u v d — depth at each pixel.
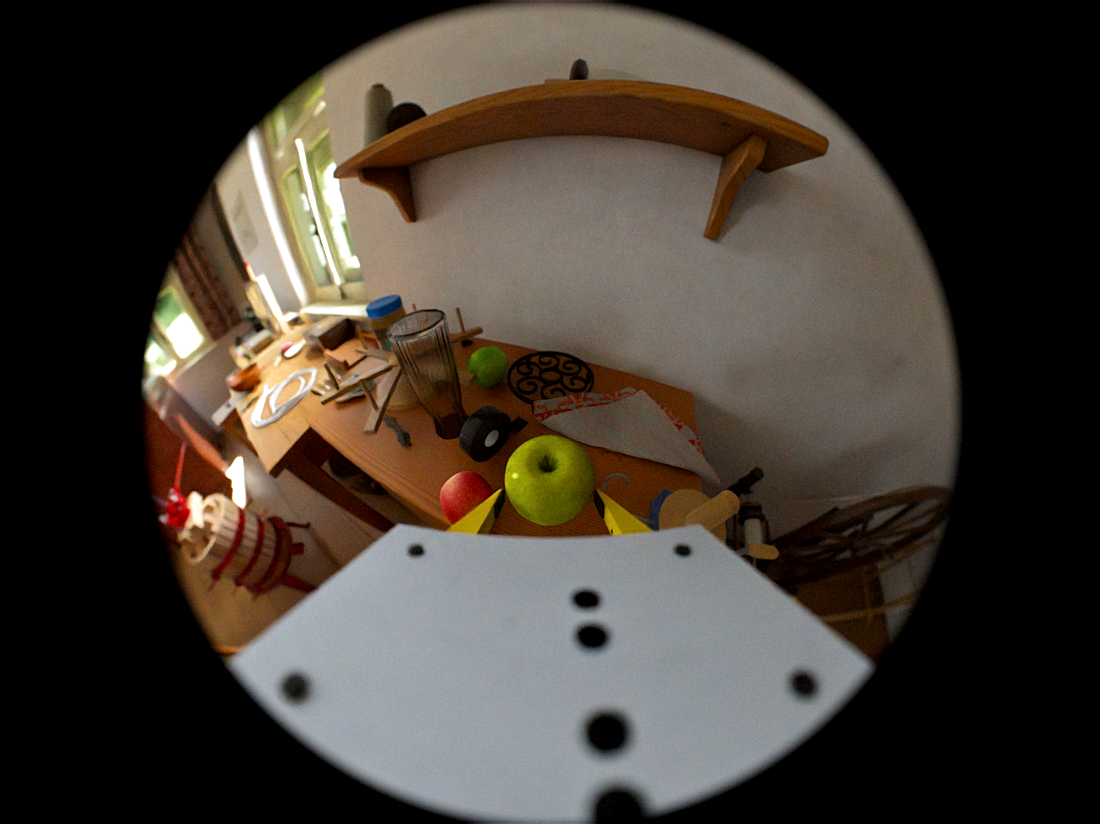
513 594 0.052
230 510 0.369
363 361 0.638
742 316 0.341
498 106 0.140
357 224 0.444
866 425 0.307
